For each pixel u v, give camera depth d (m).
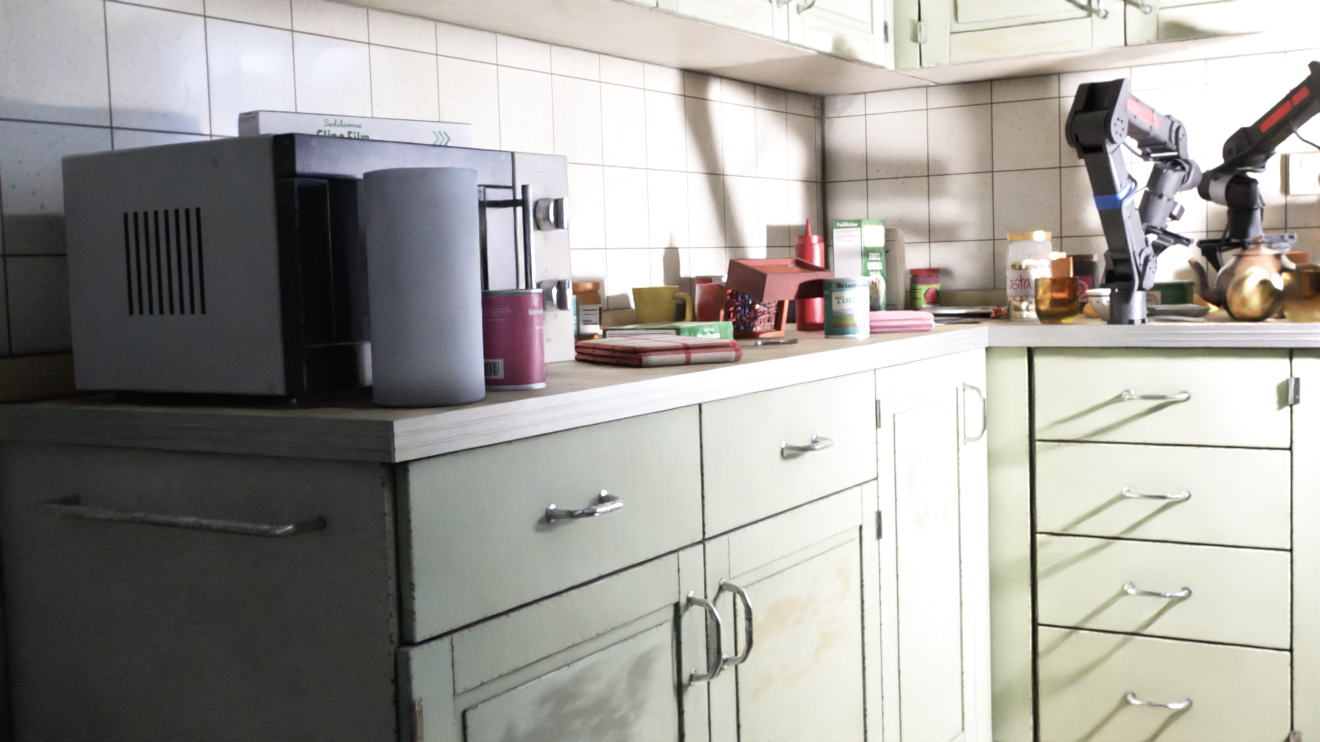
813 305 2.645
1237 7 2.622
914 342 2.305
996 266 3.219
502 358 1.531
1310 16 2.559
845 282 2.334
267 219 1.398
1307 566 2.370
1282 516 2.384
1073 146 2.441
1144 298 2.494
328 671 1.344
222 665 1.422
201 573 1.428
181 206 1.462
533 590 1.450
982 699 2.632
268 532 1.292
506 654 1.414
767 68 2.887
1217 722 2.464
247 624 1.398
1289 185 2.868
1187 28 2.670
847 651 2.117
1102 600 2.553
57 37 1.655
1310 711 2.384
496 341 1.531
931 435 2.403
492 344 1.533
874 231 3.062
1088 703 2.580
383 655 1.305
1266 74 2.895
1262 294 2.405
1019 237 2.708
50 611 1.562
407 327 1.364
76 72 1.677
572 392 1.491
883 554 2.226
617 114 2.660
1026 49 2.831
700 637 1.741
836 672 2.085
